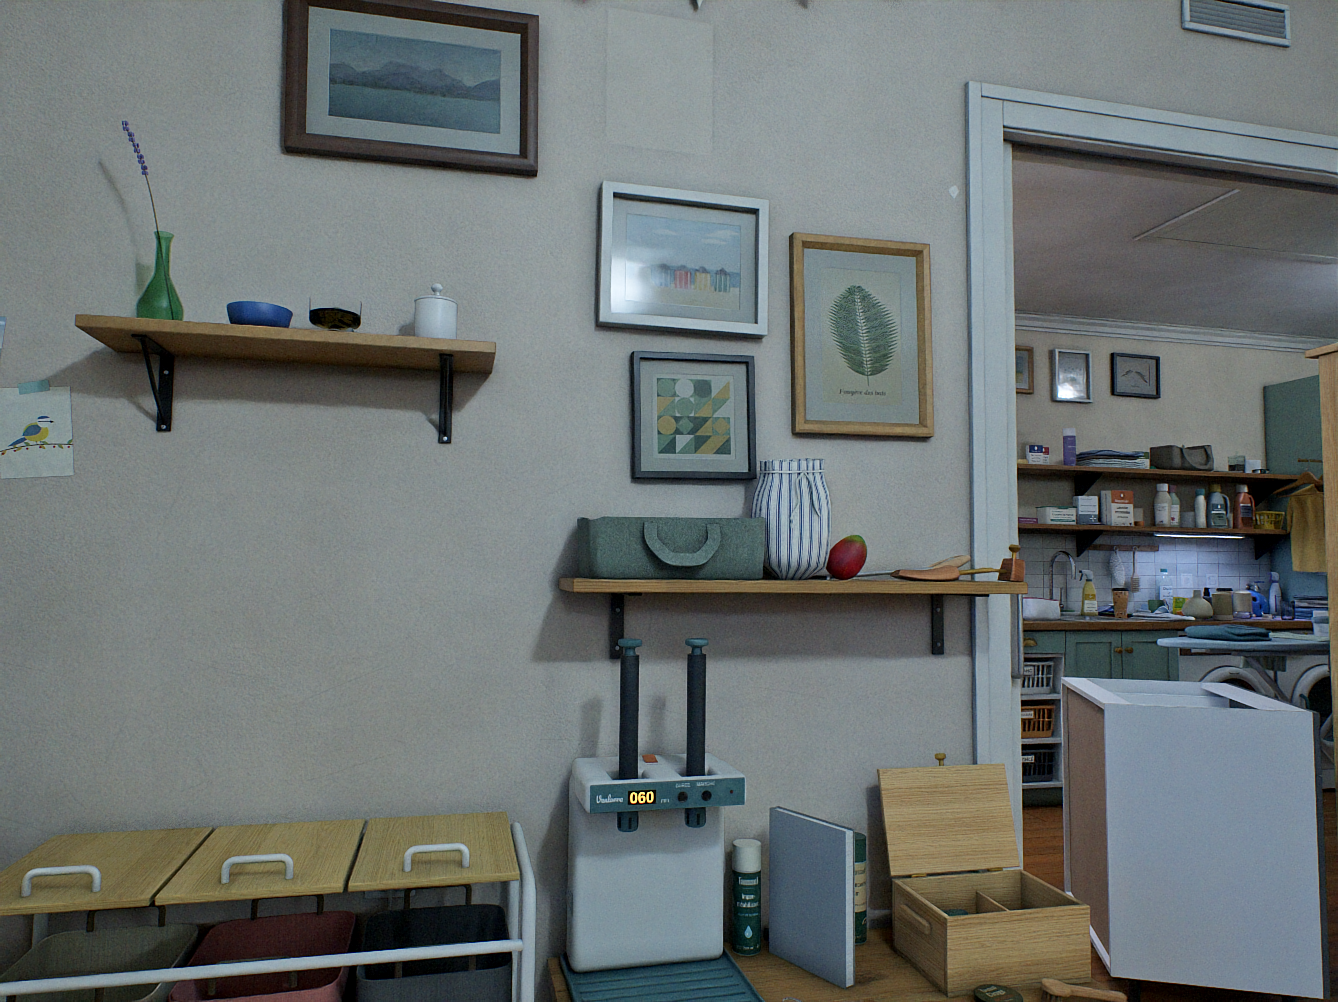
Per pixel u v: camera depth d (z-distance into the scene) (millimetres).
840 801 1753
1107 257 4210
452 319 1537
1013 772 1889
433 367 1594
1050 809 4331
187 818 1484
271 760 1520
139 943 1401
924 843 1681
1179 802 2324
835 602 1777
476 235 1658
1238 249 4048
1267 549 5362
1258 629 3330
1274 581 5317
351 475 1580
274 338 1405
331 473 1572
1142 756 2351
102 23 1533
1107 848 2363
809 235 1786
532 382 1665
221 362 1542
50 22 1514
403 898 1555
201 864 1269
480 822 1490
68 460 1477
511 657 1624
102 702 1466
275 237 1576
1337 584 2514
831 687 1764
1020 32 1965
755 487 1754
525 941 1253
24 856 1295
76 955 1380
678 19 1780
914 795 1705
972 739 1828
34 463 1465
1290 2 2150
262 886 1186
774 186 1805
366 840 1387
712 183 1774
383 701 1568
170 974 1149
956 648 1833
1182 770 2327
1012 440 1940
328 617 1556
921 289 1844
